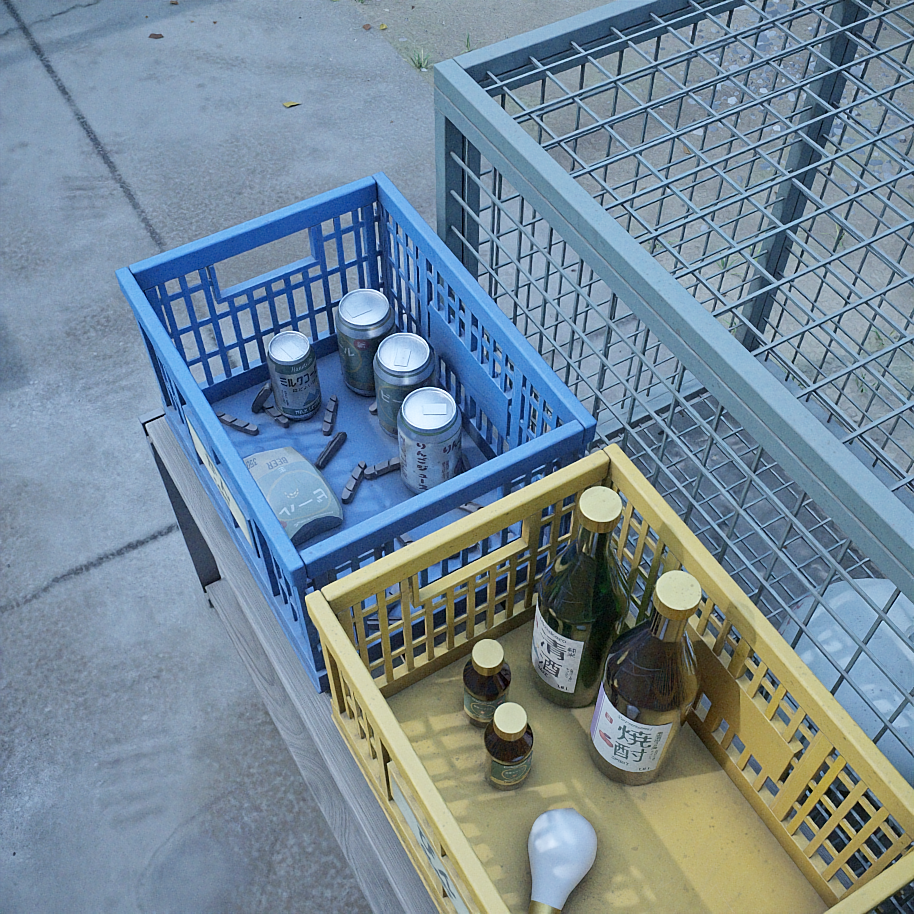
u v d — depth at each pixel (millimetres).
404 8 2575
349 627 906
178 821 1433
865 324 1964
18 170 2222
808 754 853
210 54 2464
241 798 1451
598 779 1001
